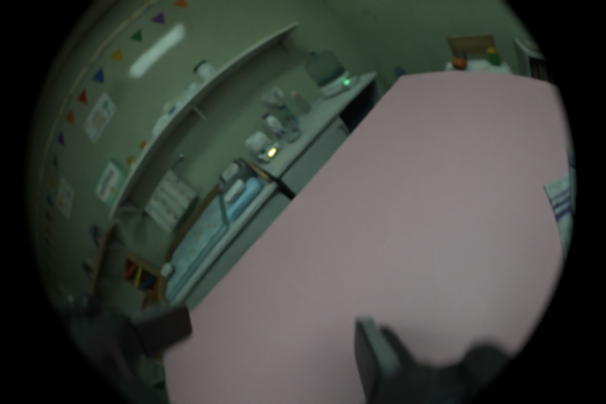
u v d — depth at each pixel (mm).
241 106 1015
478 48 409
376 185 320
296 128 805
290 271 315
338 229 313
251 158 1133
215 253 622
